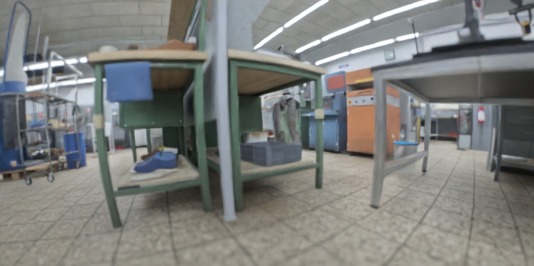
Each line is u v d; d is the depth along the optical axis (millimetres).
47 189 1190
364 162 2112
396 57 4162
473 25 397
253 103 1881
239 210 996
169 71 954
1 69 1849
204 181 955
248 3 833
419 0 1999
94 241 600
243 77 1260
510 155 1047
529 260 223
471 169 1383
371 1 3222
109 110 4113
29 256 378
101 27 3374
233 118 915
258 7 865
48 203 893
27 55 2786
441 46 481
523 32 325
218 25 739
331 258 569
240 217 922
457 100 1121
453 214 671
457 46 436
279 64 996
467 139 2932
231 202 889
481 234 458
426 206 820
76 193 1162
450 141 4907
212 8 873
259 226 828
